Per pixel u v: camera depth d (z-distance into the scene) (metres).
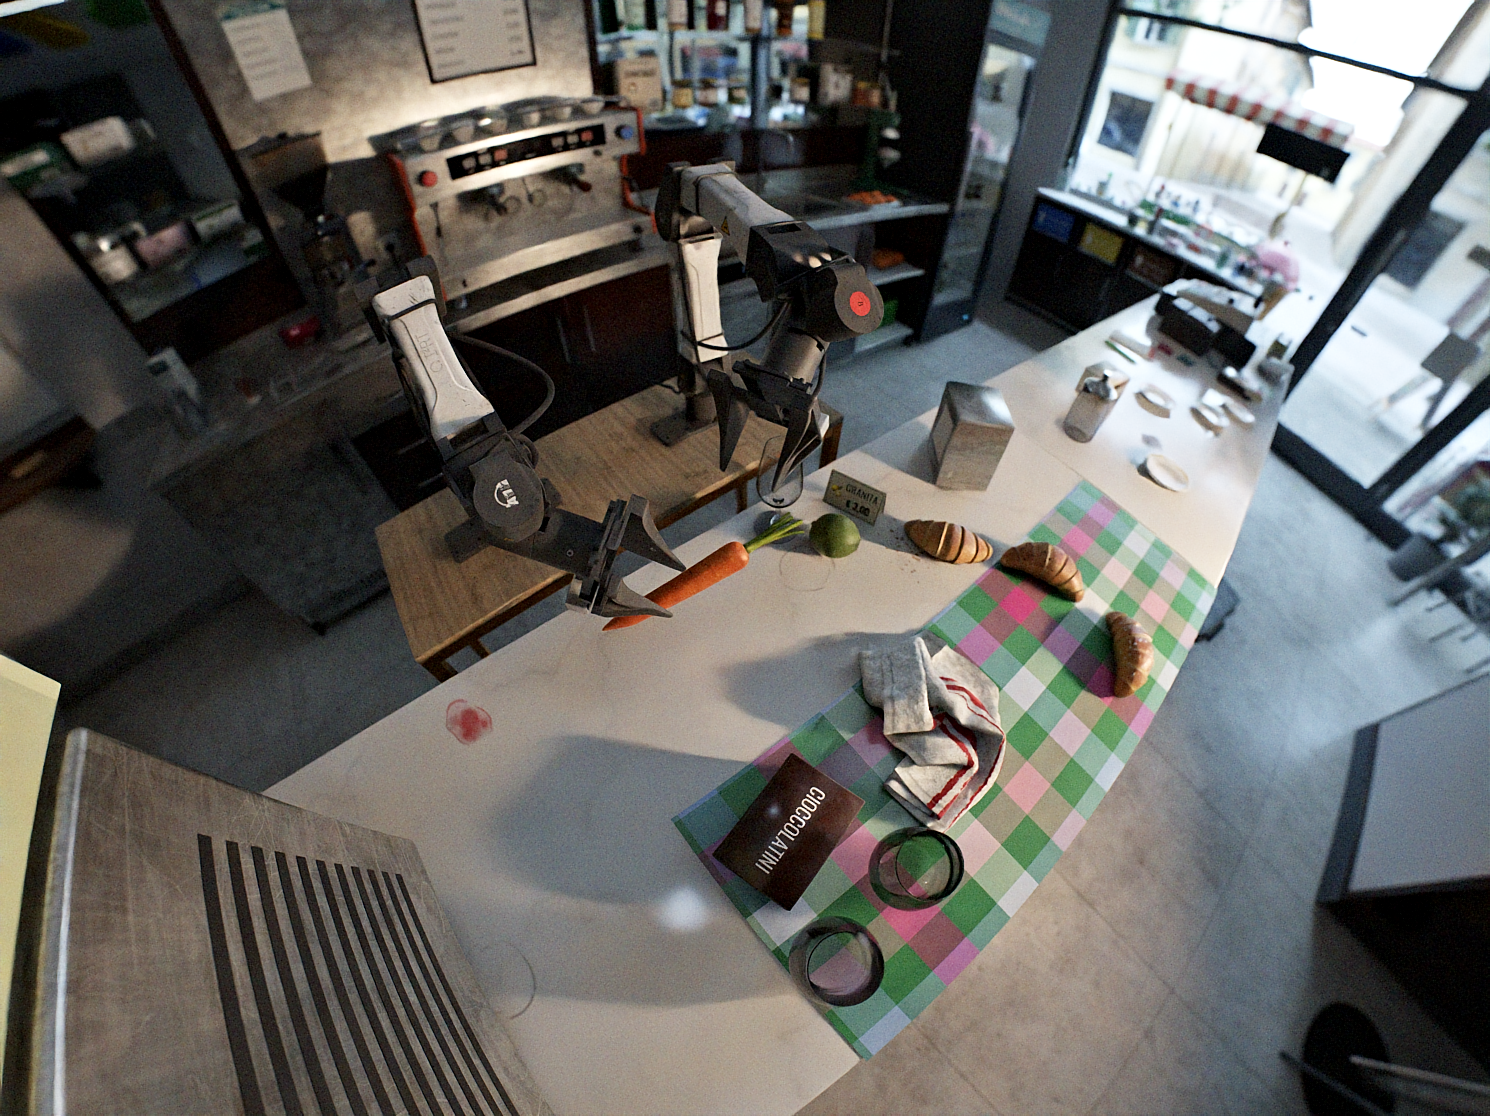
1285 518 2.111
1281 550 1.956
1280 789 1.237
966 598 0.675
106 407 0.946
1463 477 1.731
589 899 0.439
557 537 0.450
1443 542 1.560
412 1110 0.180
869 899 0.446
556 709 0.568
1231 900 1.042
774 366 0.487
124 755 0.157
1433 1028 0.665
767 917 0.435
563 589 1.758
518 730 0.549
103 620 1.224
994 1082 0.837
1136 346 1.214
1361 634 1.623
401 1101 0.179
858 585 0.688
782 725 0.567
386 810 0.471
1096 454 0.889
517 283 1.386
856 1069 0.886
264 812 0.244
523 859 0.458
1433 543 1.658
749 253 0.491
